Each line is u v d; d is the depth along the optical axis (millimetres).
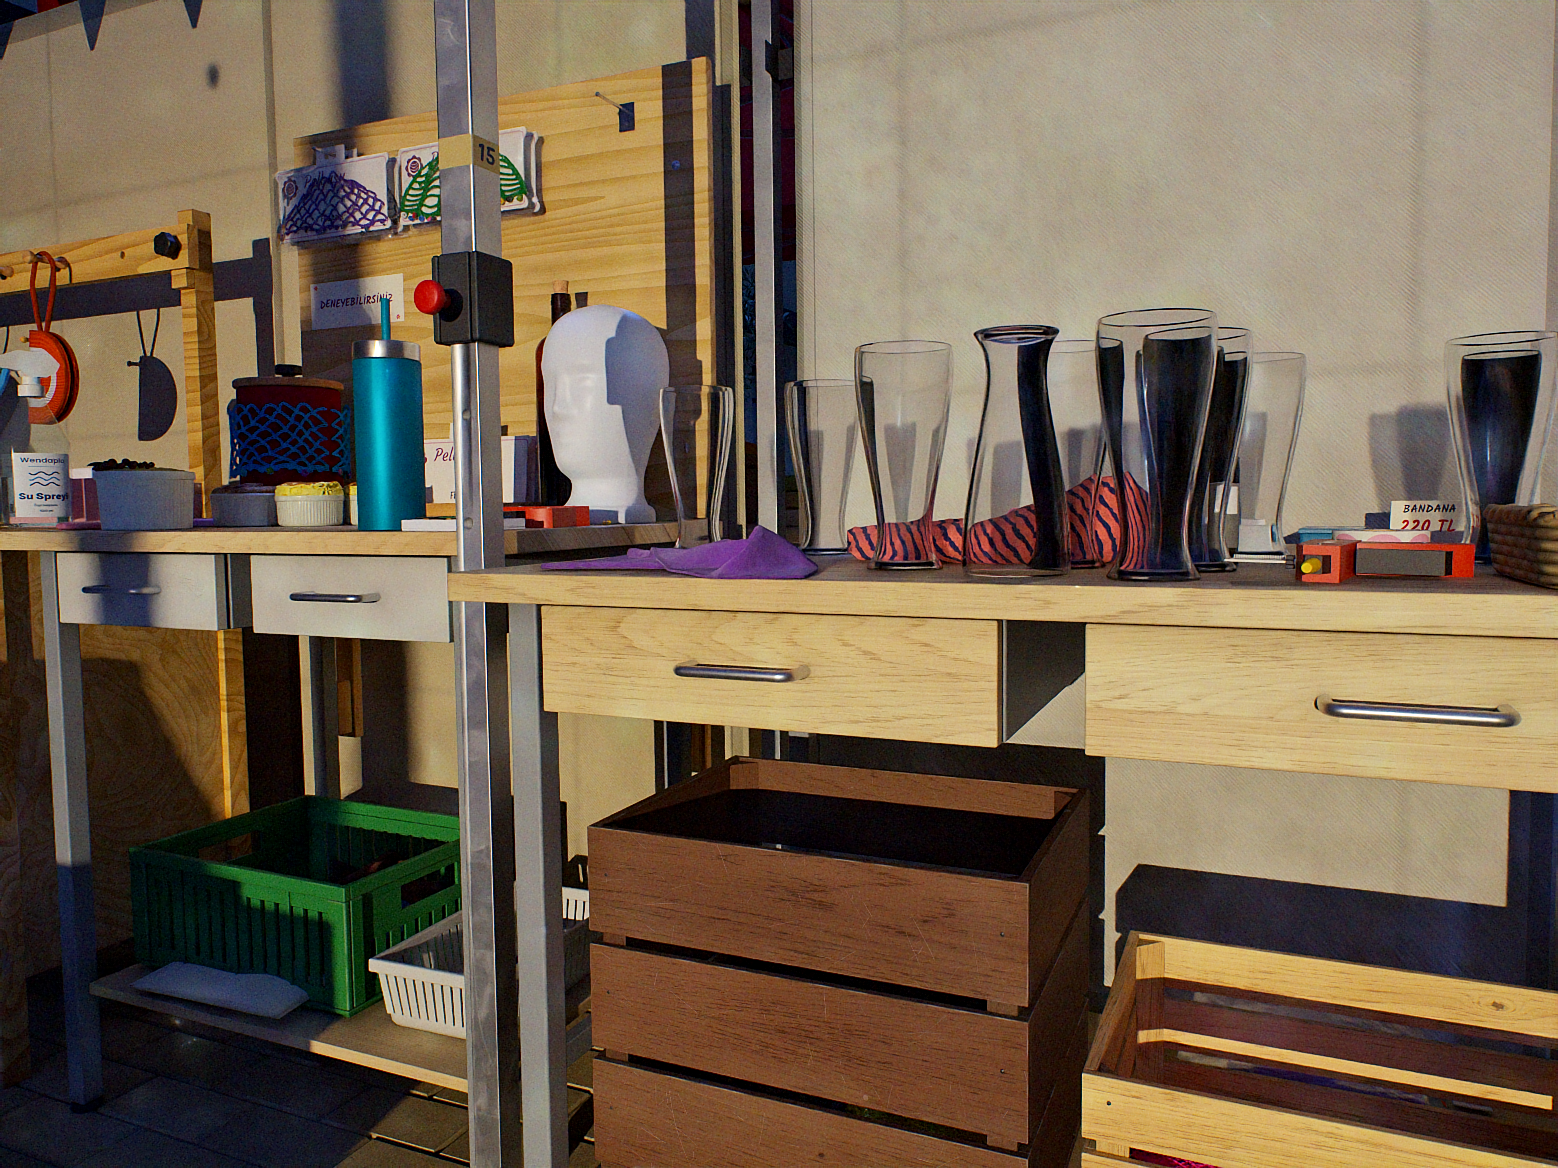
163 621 1344
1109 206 1407
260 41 1983
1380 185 1285
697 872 954
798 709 839
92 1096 1479
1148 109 1381
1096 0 1398
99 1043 1487
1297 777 1359
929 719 797
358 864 1721
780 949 925
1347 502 1319
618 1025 998
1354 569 779
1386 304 1290
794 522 2238
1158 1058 1085
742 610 820
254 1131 1426
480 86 994
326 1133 1420
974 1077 862
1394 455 1296
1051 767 1482
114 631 1682
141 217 2140
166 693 1762
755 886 931
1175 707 727
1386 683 675
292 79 1958
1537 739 645
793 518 2237
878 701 812
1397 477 1297
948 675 789
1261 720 706
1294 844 1365
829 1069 914
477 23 989
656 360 1442
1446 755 665
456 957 1467
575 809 1807
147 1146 1397
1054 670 965
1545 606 614
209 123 2049
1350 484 1316
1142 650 733
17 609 1551
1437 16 1252
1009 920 843
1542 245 1225
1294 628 668
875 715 813
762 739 1641
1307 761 696
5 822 1529
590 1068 1575
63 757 1439
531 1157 972
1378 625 649
